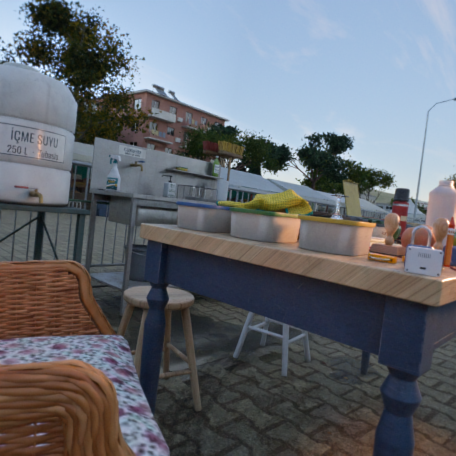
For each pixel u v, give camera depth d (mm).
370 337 672
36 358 737
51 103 2315
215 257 932
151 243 1068
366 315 678
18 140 2215
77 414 394
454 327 814
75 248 2546
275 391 1864
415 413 1800
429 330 611
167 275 1050
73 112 2512
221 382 1899
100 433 406
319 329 738
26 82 2214
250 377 1989
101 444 407
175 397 1705
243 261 821
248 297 858
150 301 1065
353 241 780
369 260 740
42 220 2952
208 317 2961
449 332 787
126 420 583
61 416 392
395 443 620
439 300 570
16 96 2191
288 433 1521
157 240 1022
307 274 715
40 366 388
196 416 1573
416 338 601
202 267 960
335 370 2204
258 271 842
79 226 2533
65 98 2403
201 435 1444
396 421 626
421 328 597
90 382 400
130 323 2621
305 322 759
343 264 669
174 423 1507
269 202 1062
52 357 750
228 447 1396
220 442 1414
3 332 917
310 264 712
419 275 593
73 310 969
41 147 2297
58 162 2410
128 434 553
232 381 1919
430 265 603
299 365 2224
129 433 556
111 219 3004
